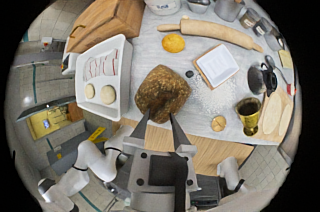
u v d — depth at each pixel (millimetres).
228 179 263
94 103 424
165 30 191
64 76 1302
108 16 104
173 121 147
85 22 130
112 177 289
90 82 399
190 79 238
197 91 240
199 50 199
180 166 53
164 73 199
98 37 206
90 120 2133
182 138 111
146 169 59
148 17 206
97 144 1941
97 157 302
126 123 605
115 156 386
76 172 199
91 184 1071
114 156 377
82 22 135
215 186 800
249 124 137
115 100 356
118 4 95
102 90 314
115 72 292
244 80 161
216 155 425
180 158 60
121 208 779
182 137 113
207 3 84
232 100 199
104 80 352
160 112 212
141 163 63
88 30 136
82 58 328
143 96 221
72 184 149
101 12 103
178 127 133
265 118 123
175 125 137
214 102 227
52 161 733
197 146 461
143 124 124
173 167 53
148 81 212
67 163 1113
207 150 442
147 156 70
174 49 205
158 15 193
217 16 114
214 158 435
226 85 197
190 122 273
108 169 299
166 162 56
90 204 603
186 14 159
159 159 58
